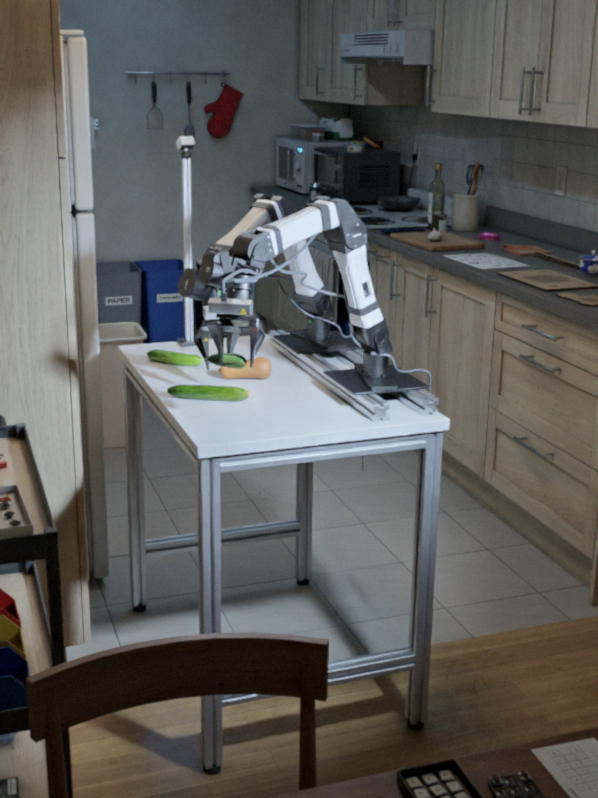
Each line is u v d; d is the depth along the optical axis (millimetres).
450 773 1331
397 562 3588
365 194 5548
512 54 3991
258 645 1630
